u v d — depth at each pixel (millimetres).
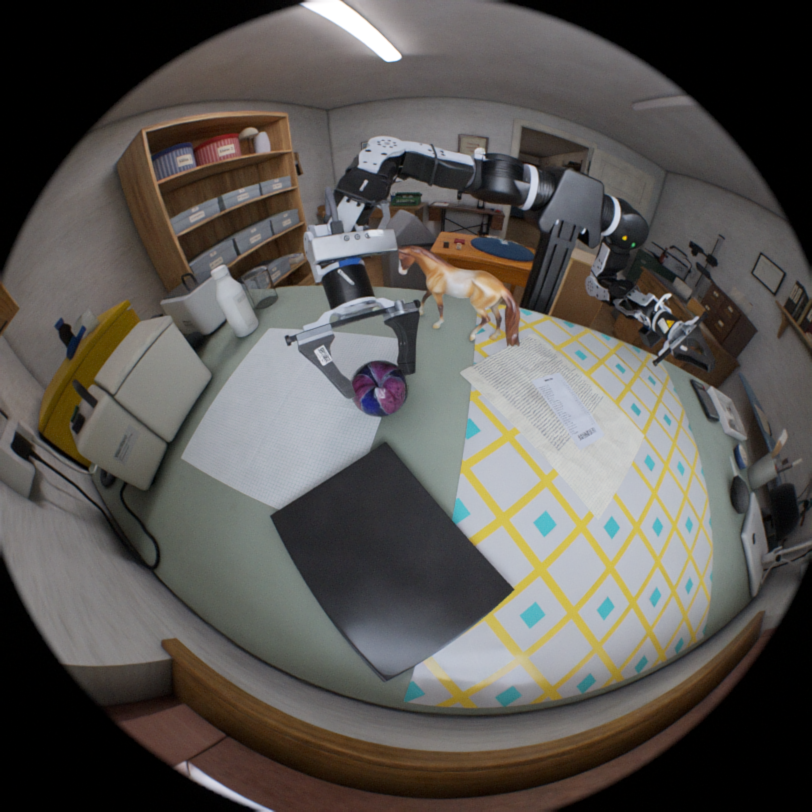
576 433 301
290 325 453
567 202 262
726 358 667
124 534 207
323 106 1036
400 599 193
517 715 105
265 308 507
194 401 332
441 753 53
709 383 898
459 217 2368
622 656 112
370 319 450
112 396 170
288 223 1428
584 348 411
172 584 172
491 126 1214
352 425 317
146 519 217
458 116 1189
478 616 178
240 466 281
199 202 809
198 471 273
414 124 1368
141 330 232
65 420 176
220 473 274
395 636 169
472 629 177
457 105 1056
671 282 1221
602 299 448
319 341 246
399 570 210
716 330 680
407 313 290
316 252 181
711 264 619
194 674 65
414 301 306
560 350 403
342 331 431
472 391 345
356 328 434
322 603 187
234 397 349
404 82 682
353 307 254
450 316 453
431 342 407
